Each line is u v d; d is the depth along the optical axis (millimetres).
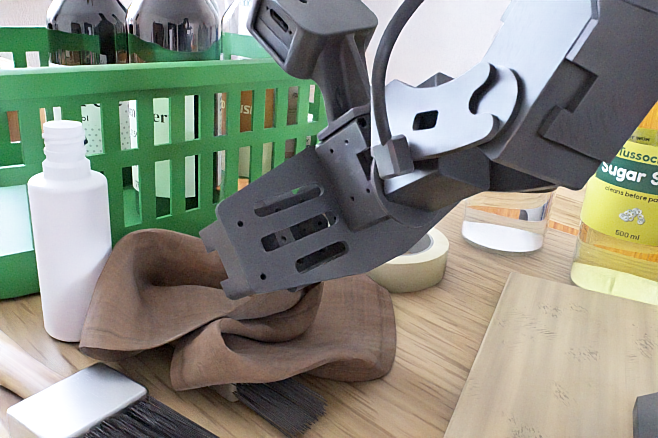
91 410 275
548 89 183
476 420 292
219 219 250
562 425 293
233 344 326
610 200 421
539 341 365
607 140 200
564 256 527
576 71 183
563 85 184
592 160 208
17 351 316
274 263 258
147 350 352
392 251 296
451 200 254
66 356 341
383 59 196
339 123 267
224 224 249
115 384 293
